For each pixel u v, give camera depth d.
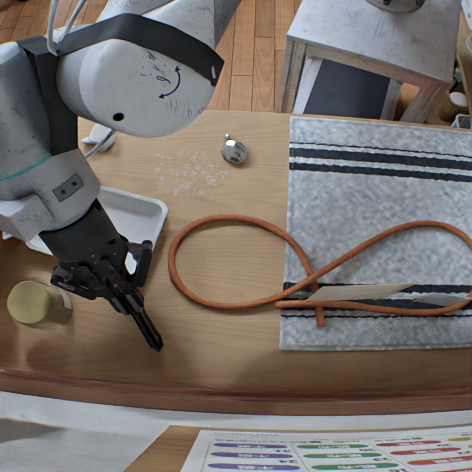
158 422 0.421
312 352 0.664
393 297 0.679
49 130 0.416
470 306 0.673
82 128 0.760
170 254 0.693
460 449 0.252
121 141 0.752
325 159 0.736
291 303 0.665
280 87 1.120
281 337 0.666
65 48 0.369
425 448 0.266
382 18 0.930
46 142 0.436
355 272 0.690
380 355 0.661
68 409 0.449
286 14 1.850
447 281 0.684
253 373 0.657
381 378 0.652
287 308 0.677
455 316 0.670
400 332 0.665
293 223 0.710
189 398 0.526
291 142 0.744
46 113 0.433
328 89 1.463
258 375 0.657
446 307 0.666
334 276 0.688
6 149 0.417
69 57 0.363
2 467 0.198
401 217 0.711
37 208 0.448
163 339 0.671
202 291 0.689
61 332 0.673
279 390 0.651
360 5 0.940
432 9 0.941
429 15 0.936
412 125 0.757
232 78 1.761
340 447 0.284
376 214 0.712
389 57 0.900
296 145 0.743
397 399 0.533
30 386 0.528
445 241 0.700
